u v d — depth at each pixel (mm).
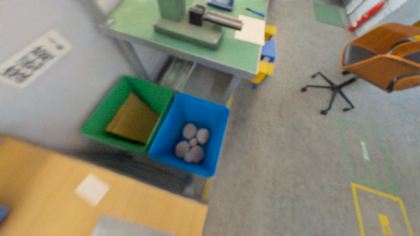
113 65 640
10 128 366
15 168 312
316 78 1638
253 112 1314
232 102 1339
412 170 1229
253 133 1213
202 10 457
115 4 551
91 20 480
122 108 757
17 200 287
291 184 1054
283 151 1169
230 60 487
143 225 293
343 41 2089
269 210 958
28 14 333
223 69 502
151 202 312
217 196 960
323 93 1538
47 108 435
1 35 304
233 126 1222
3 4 293
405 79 875
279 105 1389
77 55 472
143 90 817
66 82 465
